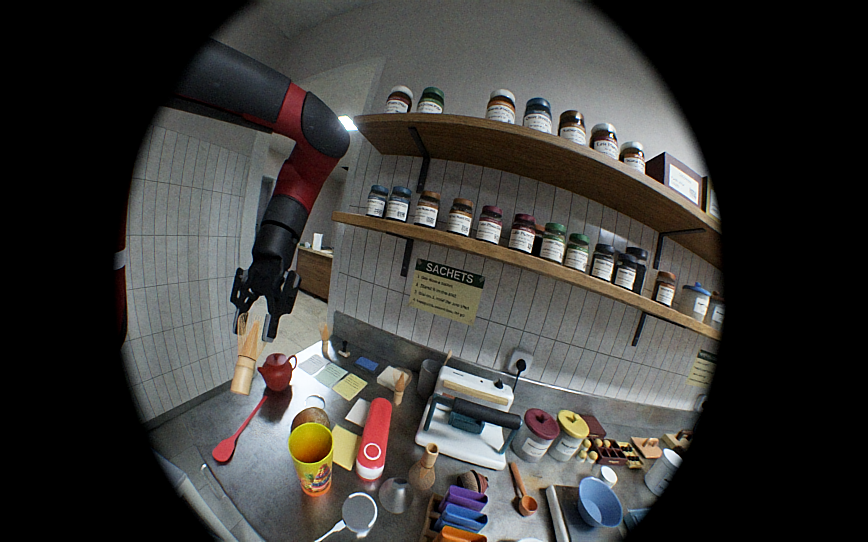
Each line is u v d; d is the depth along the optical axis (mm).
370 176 717
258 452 265
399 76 631
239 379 184
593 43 369
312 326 2494
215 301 944
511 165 521
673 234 355
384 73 647
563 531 189
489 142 443
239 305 235
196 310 811
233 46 507
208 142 651
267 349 1715
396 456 377
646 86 328
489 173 594
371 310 778
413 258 704
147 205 432
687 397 382
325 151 249
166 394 588
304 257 3416
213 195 791
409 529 228
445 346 706
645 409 455
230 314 1074
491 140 431
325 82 769
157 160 418
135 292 432
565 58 430
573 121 377
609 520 165
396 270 728
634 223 451
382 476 322
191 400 755
